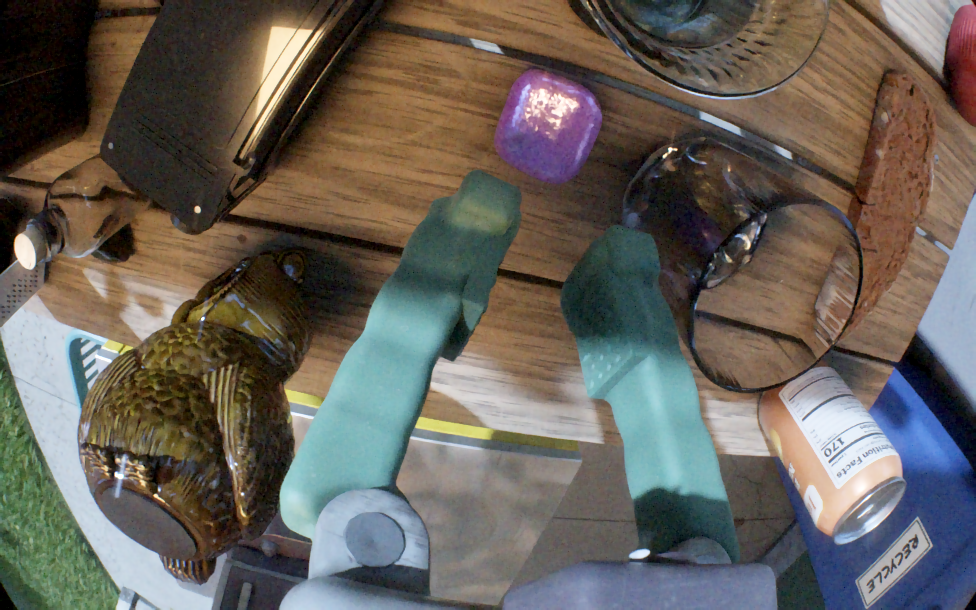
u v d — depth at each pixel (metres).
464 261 0.116
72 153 0.206
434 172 0.232
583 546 1.789
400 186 0.234
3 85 0.119
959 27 0.159
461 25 0.199
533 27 0.201
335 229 0.243
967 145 0.221
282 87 0.142
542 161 0.193
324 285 0.257
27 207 0.216
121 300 0.254
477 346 0.280
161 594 2.116
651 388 0.116
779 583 1.803
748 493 1.720
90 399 0.139
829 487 0.216
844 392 0.253
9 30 0.105
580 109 0.181
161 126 0.143
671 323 0.132
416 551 0.071
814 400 0.257
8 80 0.121
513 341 0.279
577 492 1.614
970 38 0.152
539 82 0.179
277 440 0.157
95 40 0.177
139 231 0.234
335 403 0.085
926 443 0.813
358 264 0.253
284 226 0.249
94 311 0.257
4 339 1.227
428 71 0.209
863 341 0.297
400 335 0.100
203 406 0.143
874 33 0.192
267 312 0.201
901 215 0.234
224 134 0.144
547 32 0.202
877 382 0.321
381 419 0.087
